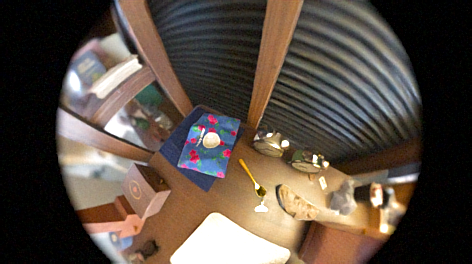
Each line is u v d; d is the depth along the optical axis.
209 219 0.180
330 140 0.294
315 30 0.095
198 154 0.242
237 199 0.216
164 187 0.193
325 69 0.146
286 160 0.276
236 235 0.162
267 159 0.277
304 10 0.074
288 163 0.271
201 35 0.204
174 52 0.304
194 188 0.222
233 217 0.190
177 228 0.155
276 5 0.059
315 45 0.118
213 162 0.229
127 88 0.168
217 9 0.126
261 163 0.270
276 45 0.110
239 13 0.124
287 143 0.187
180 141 0.290
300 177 0.247
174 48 0.281
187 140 0.277
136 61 0.183
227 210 0.200
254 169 0.260
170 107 0.616
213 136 0.286
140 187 0.145
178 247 0.123
